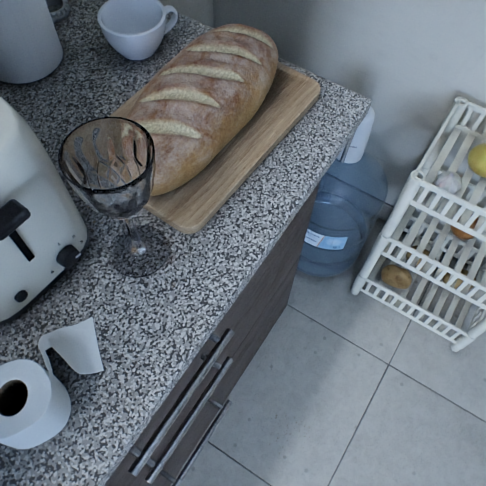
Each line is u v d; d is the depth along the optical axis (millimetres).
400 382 1399
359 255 1600
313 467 1284
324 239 1337
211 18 1419
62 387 474
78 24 764
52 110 675
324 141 659
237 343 975
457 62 1116
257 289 872
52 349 510
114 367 503
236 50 612
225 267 562
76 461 459
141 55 710
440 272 1269
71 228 514
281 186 621
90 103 683
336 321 1485
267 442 1312
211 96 572
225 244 577
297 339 1454
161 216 582
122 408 483
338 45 1259
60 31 755
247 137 638
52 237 491
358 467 1287
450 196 1003
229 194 601
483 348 1455
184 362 509
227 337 628
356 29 1196
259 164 633
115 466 473
